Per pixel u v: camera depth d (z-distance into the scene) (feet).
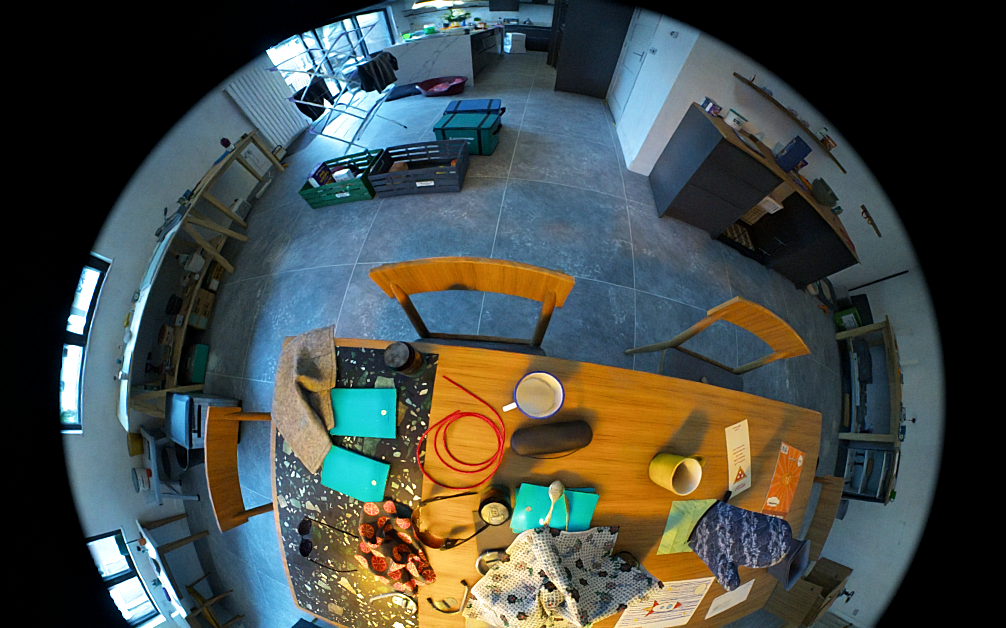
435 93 4.411
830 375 4.339
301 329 4.265
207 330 4.258
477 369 1.784
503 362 1.786
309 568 1.708
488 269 1.710
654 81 1.728
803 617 2.190
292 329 4.265
